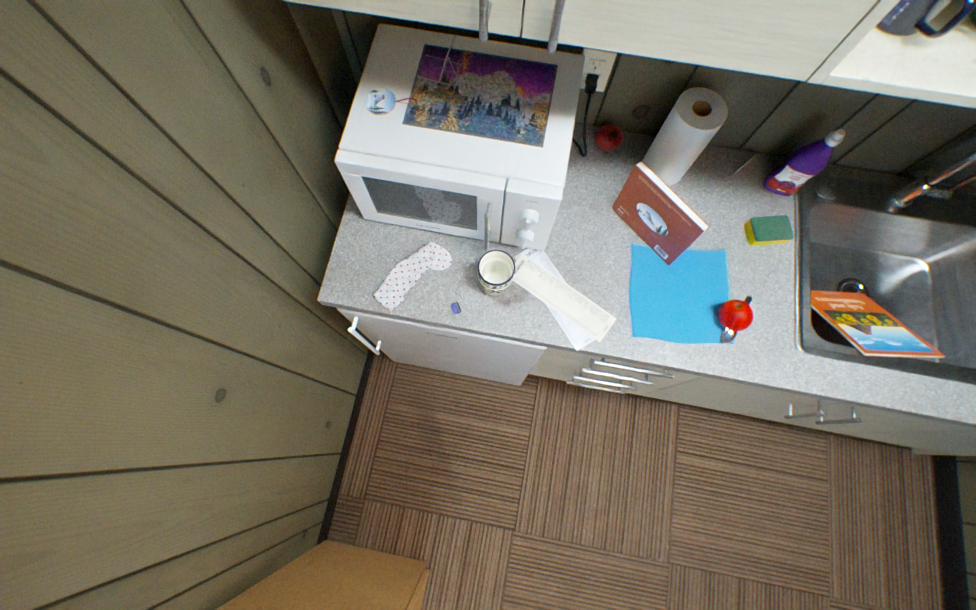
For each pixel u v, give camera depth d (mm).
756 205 1203
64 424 589
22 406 531
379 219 1157
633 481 1865
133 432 708
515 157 931
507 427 1923
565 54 1004
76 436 609
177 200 710
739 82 1052
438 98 968
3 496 528
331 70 1135
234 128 812
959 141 1092
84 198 560
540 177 918
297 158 1049
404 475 1869
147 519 775
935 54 636
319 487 1622
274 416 1173
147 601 814
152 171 653
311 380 1373
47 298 537
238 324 937
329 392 1545
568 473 1873
